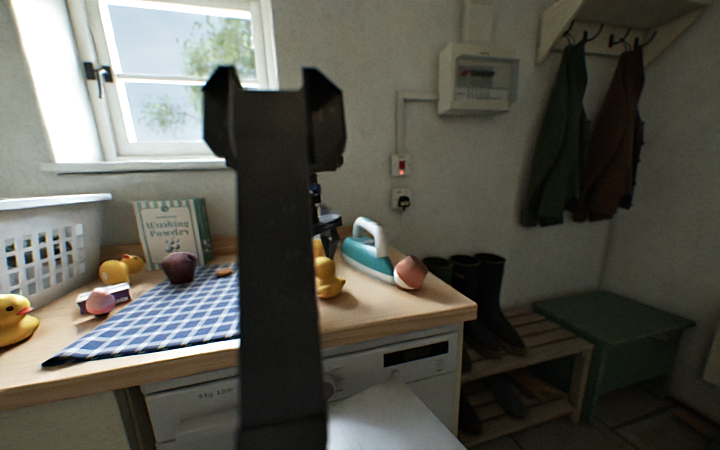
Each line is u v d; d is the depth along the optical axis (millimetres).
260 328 124
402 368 517
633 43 1200
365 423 360
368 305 519
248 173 139
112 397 389
